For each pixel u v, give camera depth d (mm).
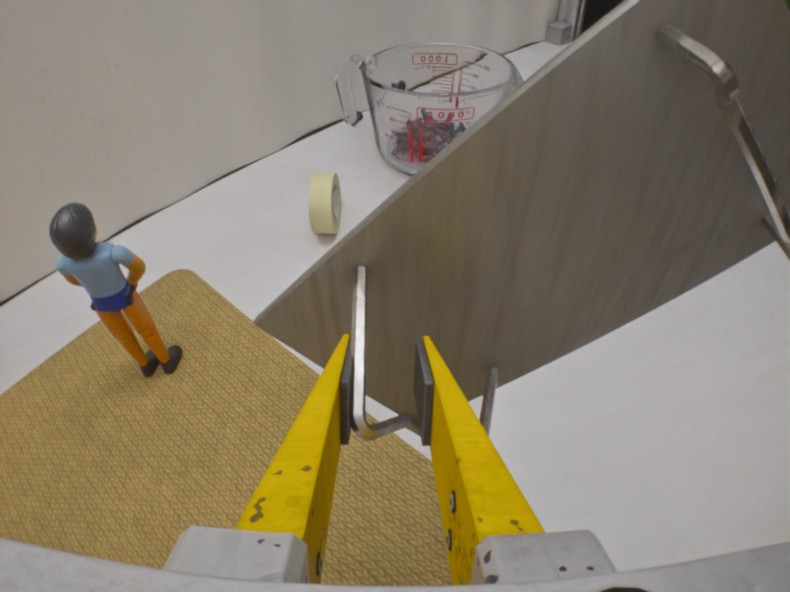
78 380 319
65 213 214
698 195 104
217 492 266
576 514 257
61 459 275
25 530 239
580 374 324
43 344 347
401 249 129
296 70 504
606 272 125
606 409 304
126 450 282
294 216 451
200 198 478
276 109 507
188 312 364
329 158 524
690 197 105
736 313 358
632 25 81
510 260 126
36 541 236
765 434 281
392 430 111
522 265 127
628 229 114
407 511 259
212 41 411
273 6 435
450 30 646
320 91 546
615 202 110
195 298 375
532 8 758
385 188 480
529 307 137
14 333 355
